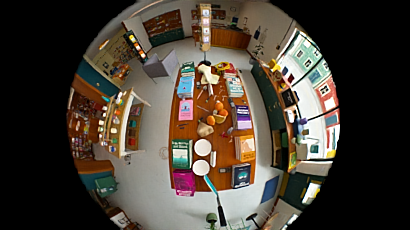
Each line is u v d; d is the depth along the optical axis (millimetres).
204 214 876
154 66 1166
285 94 880
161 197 1019
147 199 951
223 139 649
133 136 1216
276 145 1134
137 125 1291
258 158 1221
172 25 1933
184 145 535
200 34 999
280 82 1025
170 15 1206
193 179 505
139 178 1135
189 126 691
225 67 749
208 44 1302
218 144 639
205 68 775
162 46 2821
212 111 723
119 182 989
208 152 567
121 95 918
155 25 1562
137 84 1933
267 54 1318
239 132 659
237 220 701
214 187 524
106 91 1114
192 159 608
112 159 1214
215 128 678
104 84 995
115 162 1197
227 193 1052
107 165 925
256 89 1671
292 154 666
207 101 754
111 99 687
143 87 1850
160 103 1638
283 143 933
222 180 544
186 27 2259
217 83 817
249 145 513
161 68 1235
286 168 719
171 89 1734
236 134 655
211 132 666
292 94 721
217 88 796
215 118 663
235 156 601
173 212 877
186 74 756
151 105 1639
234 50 2297
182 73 734
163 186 1117
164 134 1435
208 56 2112
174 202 993
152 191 1054
